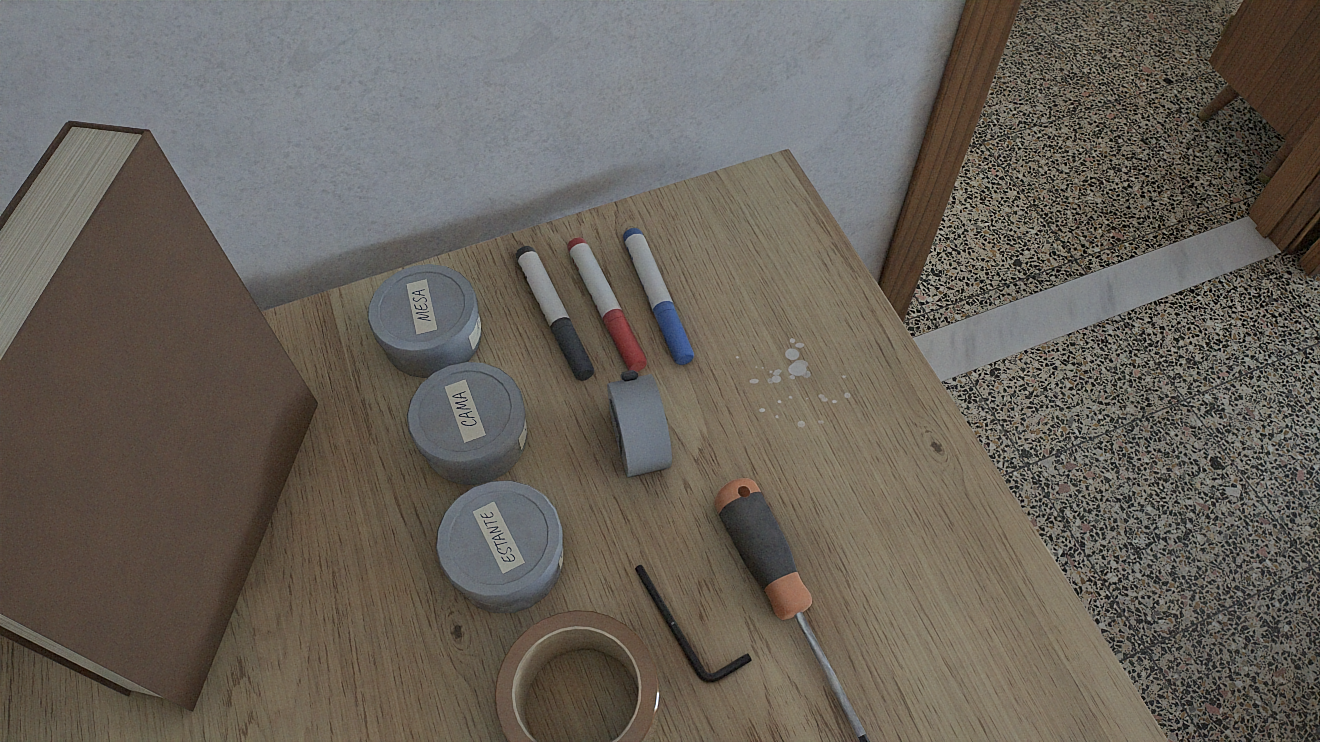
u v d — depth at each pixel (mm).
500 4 687
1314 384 1613
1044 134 1930
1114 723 601
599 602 647
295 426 697
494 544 625
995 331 1675
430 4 664
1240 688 1343
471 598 617
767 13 793
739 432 715
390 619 641
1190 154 1902
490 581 612
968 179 1865
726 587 652
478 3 679
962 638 632
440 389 688
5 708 607
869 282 788
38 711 607
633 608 644
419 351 706
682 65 805
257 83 661
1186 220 1809
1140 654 1373
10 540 426
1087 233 1792
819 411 724
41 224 453
